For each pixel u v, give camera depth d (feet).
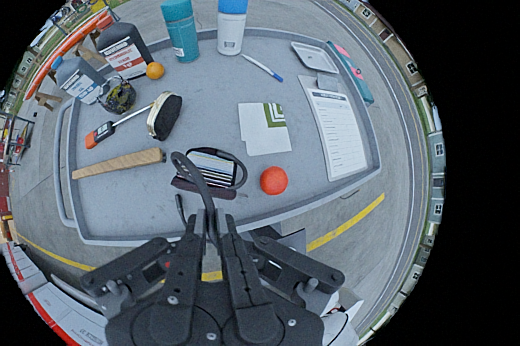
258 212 0.976
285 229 3.543
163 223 0.977
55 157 0.840
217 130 1.002
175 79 1.023
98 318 1.588
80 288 3.388
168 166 0.993
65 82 0.519
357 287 3.298
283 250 0.214
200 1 4.045
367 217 3.506
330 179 0.971
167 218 0.979
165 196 0.985
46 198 3.607
